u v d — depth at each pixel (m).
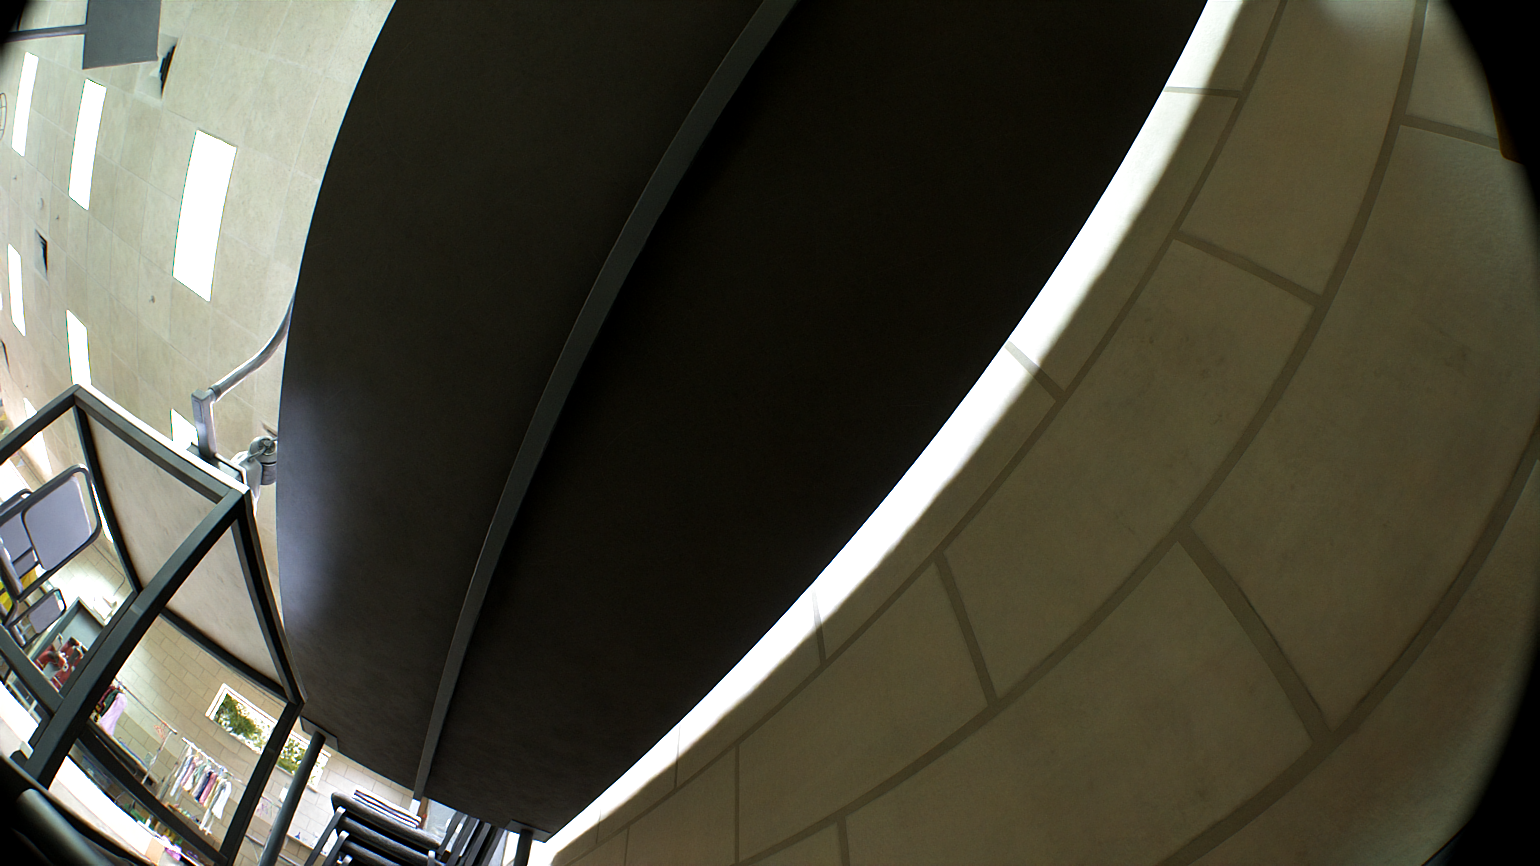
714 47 0.439
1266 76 0.290
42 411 0.365
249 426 3.205
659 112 0.469
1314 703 0.156
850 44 0.435
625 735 0.909
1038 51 0.421
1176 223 0.405
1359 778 0.103
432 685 0.870
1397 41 0.119
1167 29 0.380
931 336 0.572
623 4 0.414
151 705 3.499
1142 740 0.258
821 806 0.510
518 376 0.592
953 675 0.460
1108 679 0.311
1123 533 0.360
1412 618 0.113
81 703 0.203
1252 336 0.293
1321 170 0.232
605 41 0.432
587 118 0.469
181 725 3.689
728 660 0.800
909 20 0.419
